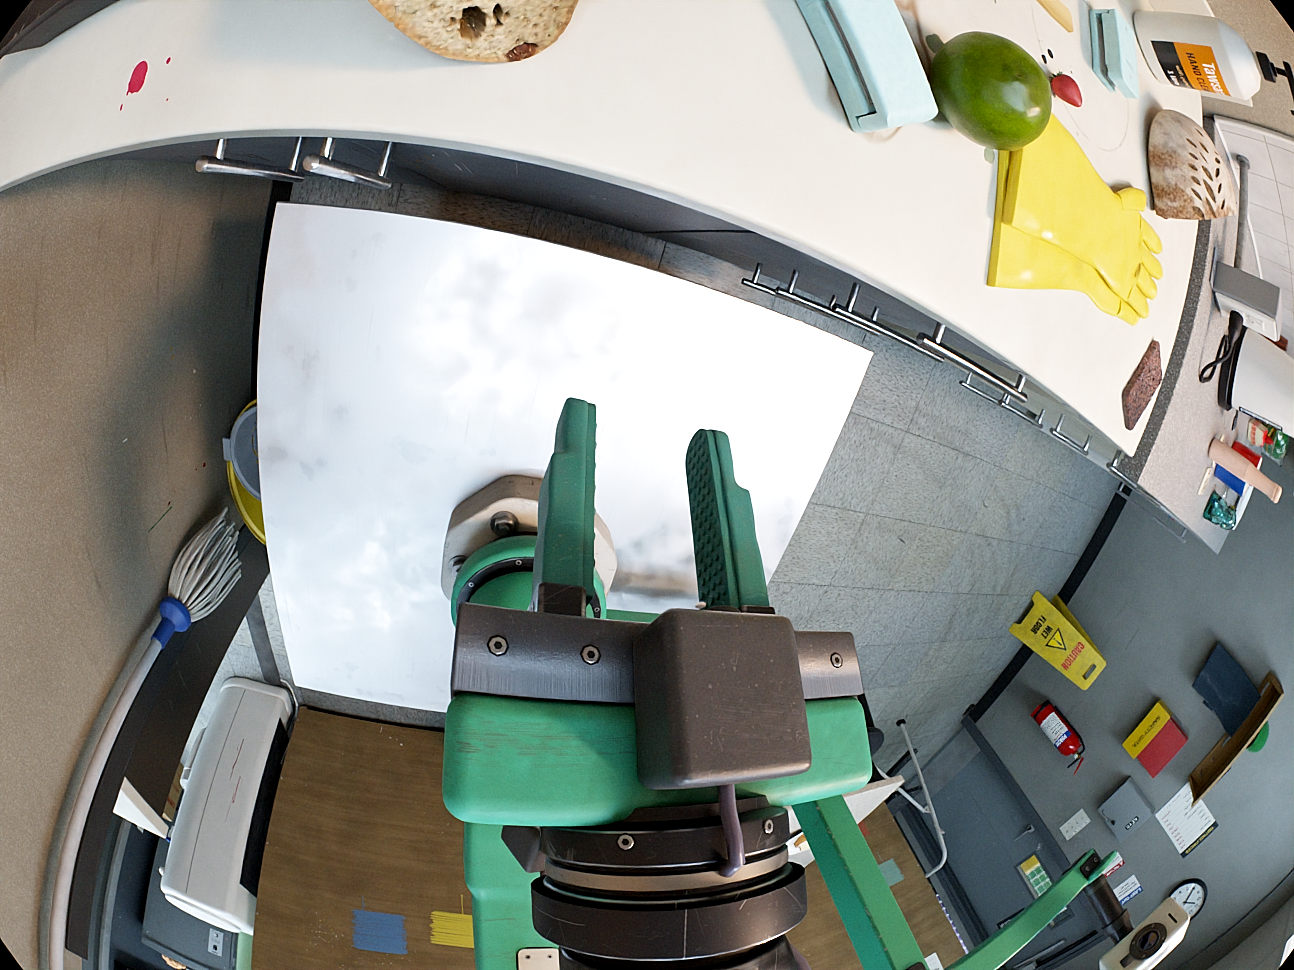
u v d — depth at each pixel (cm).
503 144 17.5
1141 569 178.6
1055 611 207.4
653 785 8.6
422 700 57.4
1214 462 52.5
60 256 20.4
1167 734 129.8
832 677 12.5
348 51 13.0
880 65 15.2
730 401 46.6
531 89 16.4
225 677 132.4
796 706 9.3
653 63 16.8
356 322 35.3
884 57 15.0
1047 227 22.6
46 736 19.8
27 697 18.0
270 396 35.9
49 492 27.0
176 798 137.3
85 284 27.1
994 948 19.2
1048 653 206.5
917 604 189.0
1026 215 21.9
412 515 45.0
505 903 23.4
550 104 17.0
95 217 24.2
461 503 45.1
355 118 15.0
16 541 20.3
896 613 187.8
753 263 79.2
